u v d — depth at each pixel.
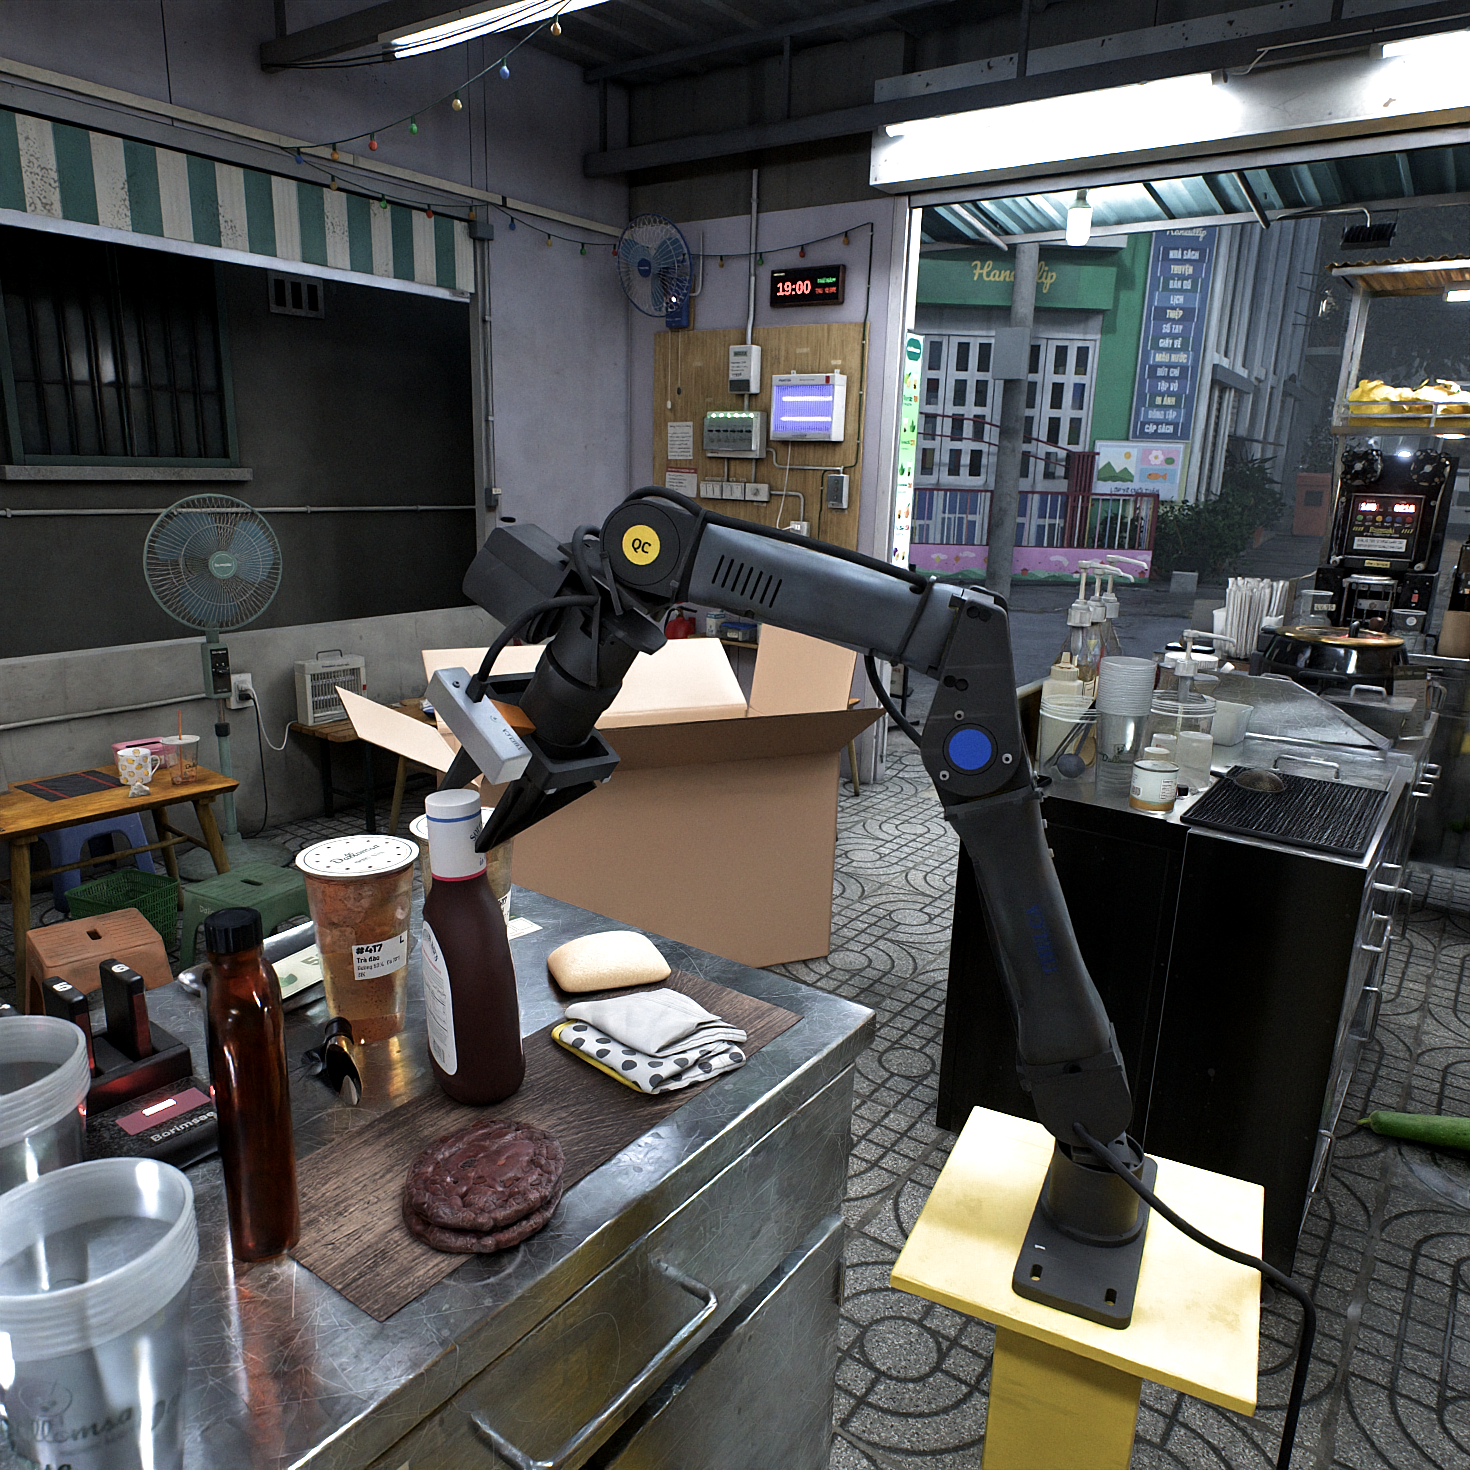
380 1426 0.580
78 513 4.225
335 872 0.871
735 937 3.058
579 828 2.779
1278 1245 1.839
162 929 3.161
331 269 3.981
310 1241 0.690
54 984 0.782
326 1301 0.644
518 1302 0.656
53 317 4.051
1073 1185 0.758
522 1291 0.659
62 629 4.267
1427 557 3.568
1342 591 3.679
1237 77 3.423
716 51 4.363
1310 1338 0.726
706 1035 0.908
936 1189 0.825
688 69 4.703
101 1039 0.828
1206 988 1.828
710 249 4.911
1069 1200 0.763
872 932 3.384
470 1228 0.682
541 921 1.177
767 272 4.764
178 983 1.018
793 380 4.664
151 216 3.450
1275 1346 1.822
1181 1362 0.671
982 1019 2.121
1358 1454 1.625
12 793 2.874
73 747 3.523
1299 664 2.550
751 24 4.204
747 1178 0.869
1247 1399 0.647
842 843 4.167
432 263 4.316
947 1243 0.768
